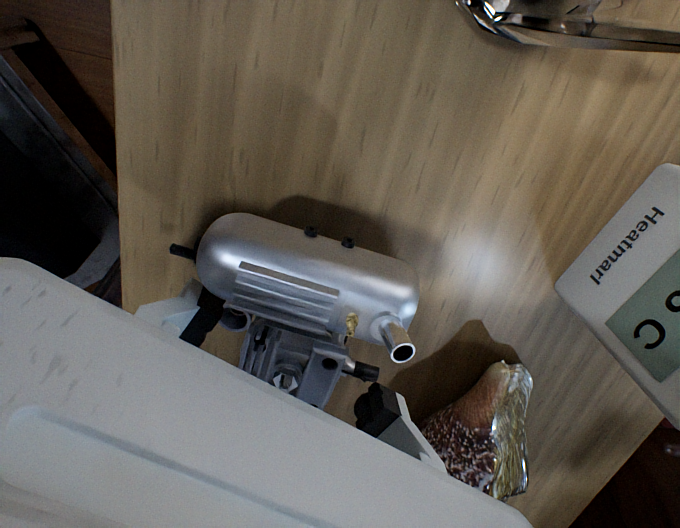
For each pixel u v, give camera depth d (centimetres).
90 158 72.2
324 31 16.8
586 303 21.4
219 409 11.3
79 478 8.3
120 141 18.7
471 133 19.1
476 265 22.6
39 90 67.7
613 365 26.6
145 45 16.9
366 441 14.2
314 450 12.4
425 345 25.3
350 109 18.4
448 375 26.6
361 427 19.0
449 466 23.8
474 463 23.6
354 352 25.3
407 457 15.1
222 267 14.2
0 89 64.5
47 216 68.7
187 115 18.3
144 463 9.3
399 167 19.7
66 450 8.5
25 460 7.9
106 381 9.8
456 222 21.3
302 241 14.9
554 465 31.6
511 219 21.3
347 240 15.6
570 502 34.1
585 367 26.6
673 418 16.9
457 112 18.6
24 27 71.3
